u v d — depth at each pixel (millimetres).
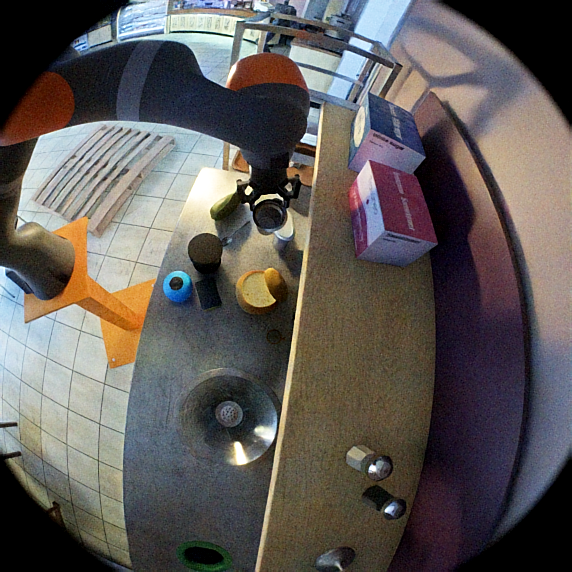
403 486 279
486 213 290
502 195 289
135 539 376
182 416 582
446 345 345
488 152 310
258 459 580
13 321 1154
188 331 659
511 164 258
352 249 390
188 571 365
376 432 303
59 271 566
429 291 402
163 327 646
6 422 756
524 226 244
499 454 174
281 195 525
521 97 183
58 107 138
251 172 444
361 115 437
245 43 3448
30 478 721
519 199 251
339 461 280
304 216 865
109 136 1778
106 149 1718
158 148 1826
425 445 309
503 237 255
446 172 393
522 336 204
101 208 1535
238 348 675
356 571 205
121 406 1269
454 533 158
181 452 543
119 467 1107
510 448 163
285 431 282
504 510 129
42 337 1224
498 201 299
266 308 680
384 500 233
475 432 230
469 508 167
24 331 1175
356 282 372
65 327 1312
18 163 200
